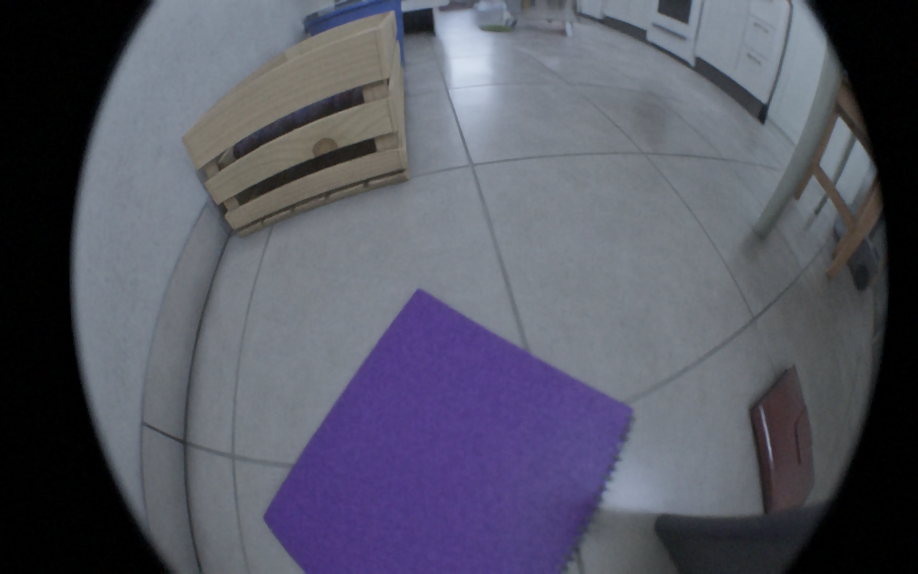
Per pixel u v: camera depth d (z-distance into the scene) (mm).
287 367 221
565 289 265
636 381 209
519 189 349
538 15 1007
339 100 290
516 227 311
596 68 733
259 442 175
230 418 182
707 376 200
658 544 122
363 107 268
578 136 433
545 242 298
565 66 710
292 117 297
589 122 469
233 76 293
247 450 167
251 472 156
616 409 192
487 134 432
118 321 80
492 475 171
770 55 507
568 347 232
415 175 375
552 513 152
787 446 111
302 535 129
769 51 499
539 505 156
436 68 691
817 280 242
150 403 107
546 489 163
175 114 163
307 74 212
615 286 264
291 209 340
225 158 276
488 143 415
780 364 183
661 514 138
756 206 355
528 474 170
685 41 1134
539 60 738
